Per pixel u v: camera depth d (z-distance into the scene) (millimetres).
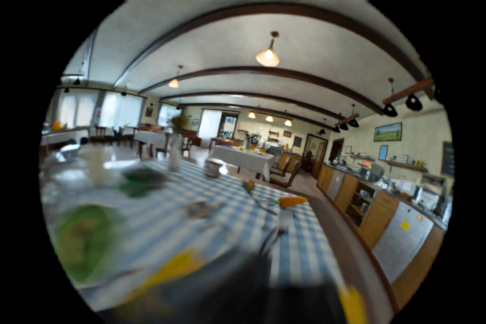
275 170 2384
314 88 2131
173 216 180
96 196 107
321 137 5050
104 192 132
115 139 3276
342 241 189
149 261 83
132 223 120
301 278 87
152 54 1219
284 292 81
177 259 104
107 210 93
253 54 1549
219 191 331
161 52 1259
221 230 181
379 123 1448
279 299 74
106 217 86
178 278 51
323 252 160
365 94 1266
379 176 1335
